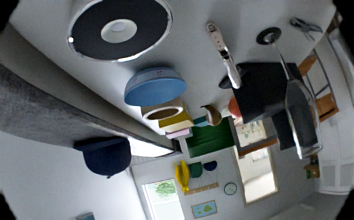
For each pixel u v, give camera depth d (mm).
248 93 394
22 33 122
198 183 3347
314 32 278
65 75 283
